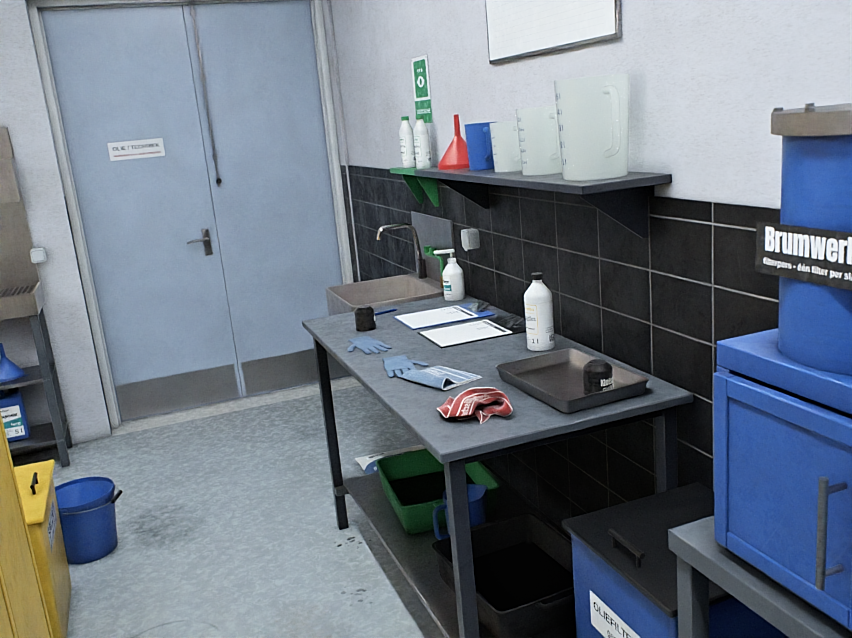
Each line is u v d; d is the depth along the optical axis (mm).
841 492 1076
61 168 4452
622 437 2451
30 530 2583
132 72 4543
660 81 2012
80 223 4584
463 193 3021
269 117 4854
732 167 1826
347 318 3180
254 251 4981
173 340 4916
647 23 2021
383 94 4044
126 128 4590
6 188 4147
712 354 1990
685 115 1946
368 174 4498
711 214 1907
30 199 4312
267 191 4937
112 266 4710
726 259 1885
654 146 2078
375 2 3922
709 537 1399
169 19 4556
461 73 3121
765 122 1712
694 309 2026
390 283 3920
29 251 4343
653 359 2229
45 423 4564
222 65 4703
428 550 2740
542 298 2484
